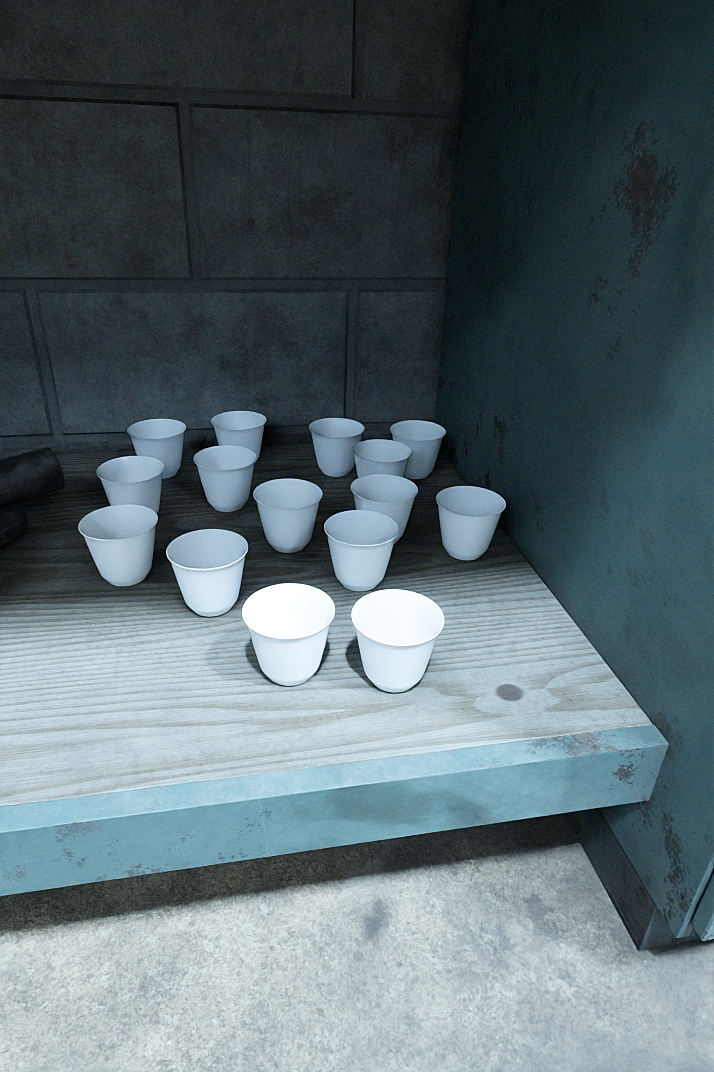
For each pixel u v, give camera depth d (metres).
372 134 0.818
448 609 0.628
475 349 0.813
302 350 0.928
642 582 0.511
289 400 0.958
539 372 0.654
